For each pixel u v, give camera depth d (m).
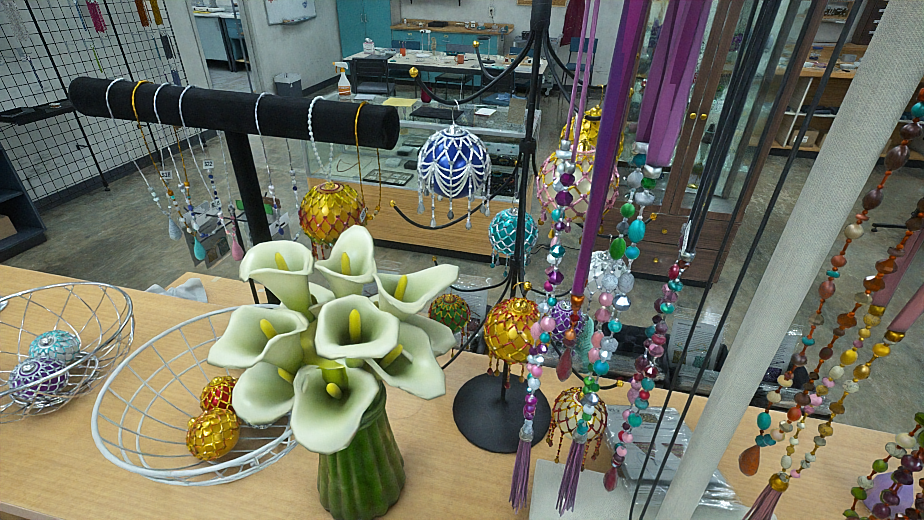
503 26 7.384
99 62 3.990
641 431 0.642
